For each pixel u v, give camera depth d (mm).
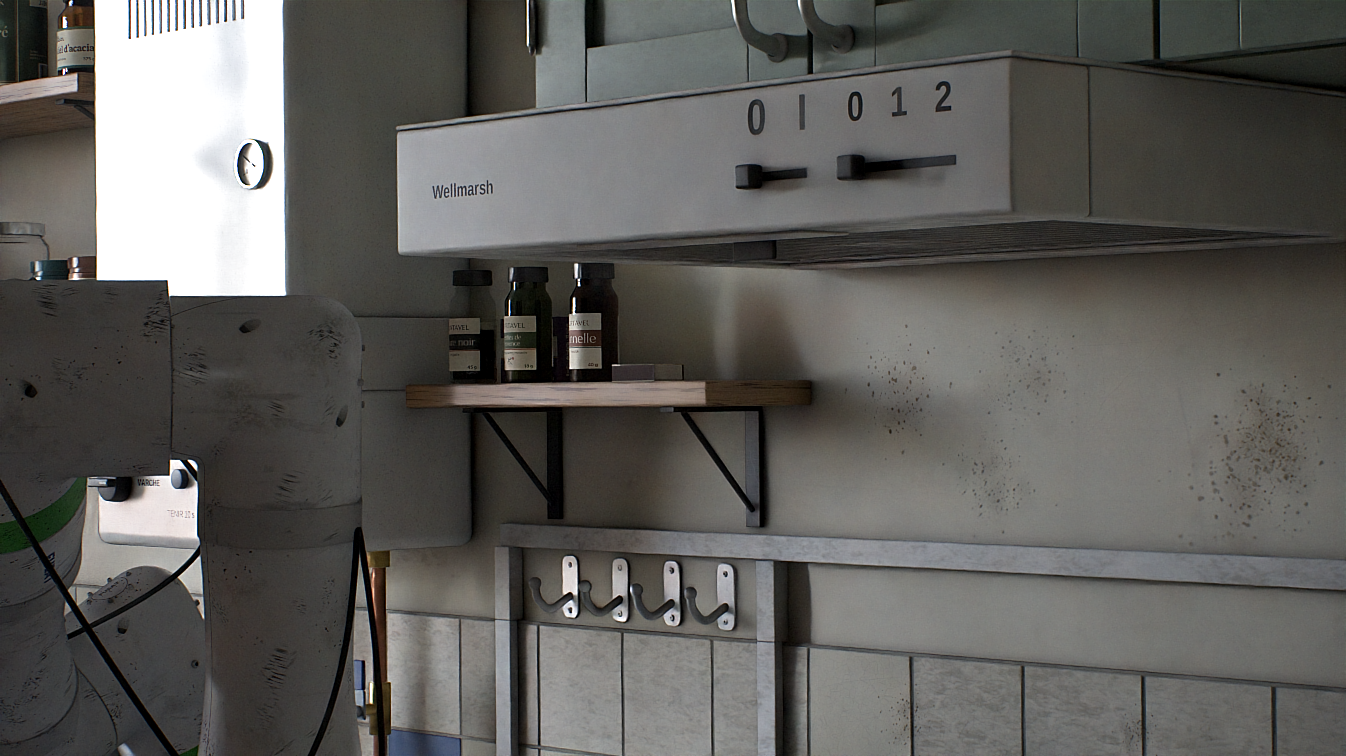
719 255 2190
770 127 1781
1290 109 1838
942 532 2280
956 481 2269
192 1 2674
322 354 1708
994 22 1826
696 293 2491
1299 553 2030
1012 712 2217
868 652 2332
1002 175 1641
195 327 1696
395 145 2643
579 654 2596
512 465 2678
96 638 1567
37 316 1670
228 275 2633
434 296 2674
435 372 2674
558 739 2619
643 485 2543
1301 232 1868
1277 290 2043
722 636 2468
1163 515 2119
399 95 2647
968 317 2259
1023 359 2218
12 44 3034
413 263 2657
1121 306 2147
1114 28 1755
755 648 2428
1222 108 1783
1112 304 2153
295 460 1705
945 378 2277
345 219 2600
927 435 2292
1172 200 1745
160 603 2077
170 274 2705
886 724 2316
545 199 1941
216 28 2646
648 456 2538
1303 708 2019
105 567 3207
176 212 2696
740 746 2441
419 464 2659
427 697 2762
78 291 1692
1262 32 1674
